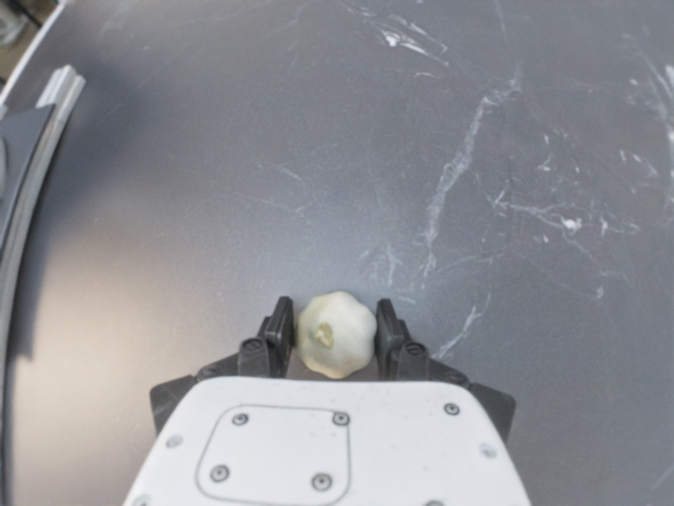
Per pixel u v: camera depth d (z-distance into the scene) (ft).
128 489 0.508
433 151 0.630
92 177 0.716
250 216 0.632
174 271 0.620
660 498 0.382
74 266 0.654
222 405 0.237
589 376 0.483
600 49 0.680
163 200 0.665
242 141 0.680
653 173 0.567
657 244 0.525
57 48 0.966
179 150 0.696
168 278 0.618
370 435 0.206
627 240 0.538
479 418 0.222
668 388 0.443
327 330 0.437
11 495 0.510
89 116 0.787
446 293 0.560
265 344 0.378
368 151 0.643
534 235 0.567
